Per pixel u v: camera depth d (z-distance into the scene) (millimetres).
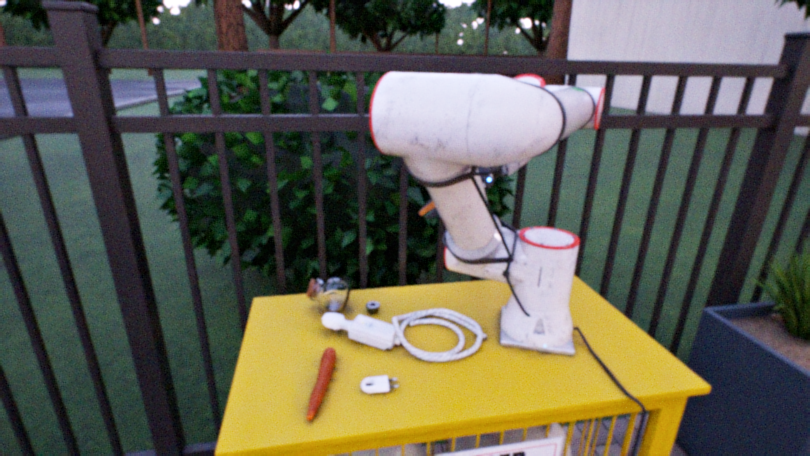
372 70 977
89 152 914
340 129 1009
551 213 1201
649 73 1104
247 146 1934
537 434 1032
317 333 941
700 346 1388
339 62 958
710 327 1349
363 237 1122
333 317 937
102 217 964
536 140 538
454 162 593
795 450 1119
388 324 918
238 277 1096
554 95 561
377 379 786
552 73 1057
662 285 1375
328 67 958
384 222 1969
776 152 1244
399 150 609
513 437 1021
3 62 845
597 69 1074
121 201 960
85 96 877
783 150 1246
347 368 835
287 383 793
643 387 800
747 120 1207
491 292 1125
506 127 522
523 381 810
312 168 1949
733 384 1282
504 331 940
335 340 918
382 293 1110
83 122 893
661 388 799
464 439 1060
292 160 1976
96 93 879
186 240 1039
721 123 1195
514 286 919
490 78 540
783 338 1296
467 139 539
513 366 850
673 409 846
